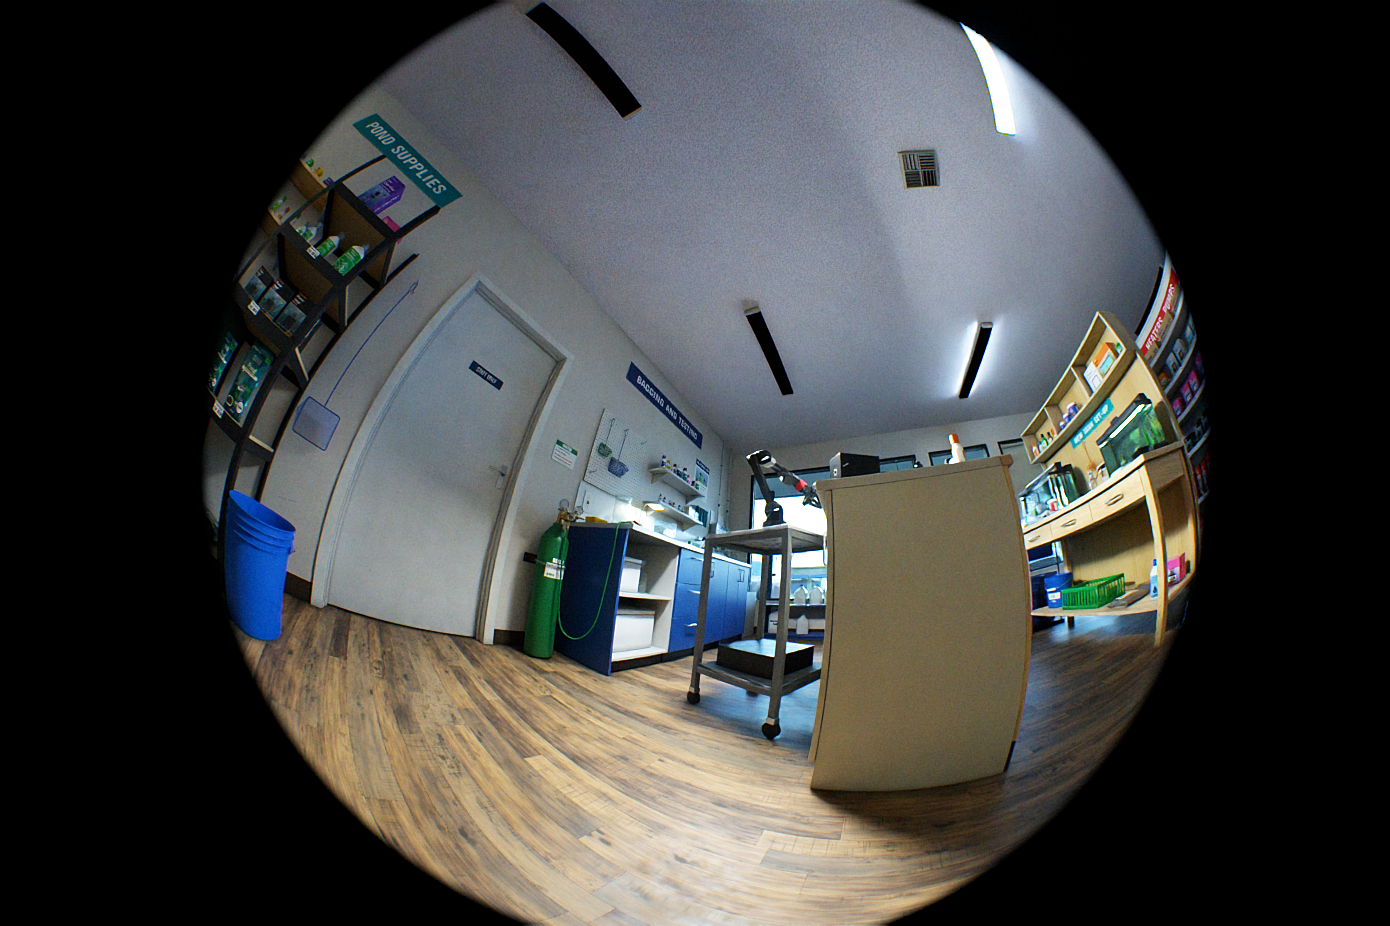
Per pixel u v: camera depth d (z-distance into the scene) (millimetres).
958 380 2446
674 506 2752
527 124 747
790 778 423
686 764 503
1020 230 821
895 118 613
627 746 559
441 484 1106
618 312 2364
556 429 1813
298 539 318
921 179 905
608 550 1549
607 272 1968
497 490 1427
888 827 155
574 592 1527
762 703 1008
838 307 2071
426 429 1047
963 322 1795
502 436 1497
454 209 929
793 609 3234
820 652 2051
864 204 1227
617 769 430
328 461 512
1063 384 946
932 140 636
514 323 1566
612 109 785
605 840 174
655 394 2943
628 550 2171
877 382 2800
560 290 1864
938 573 513
